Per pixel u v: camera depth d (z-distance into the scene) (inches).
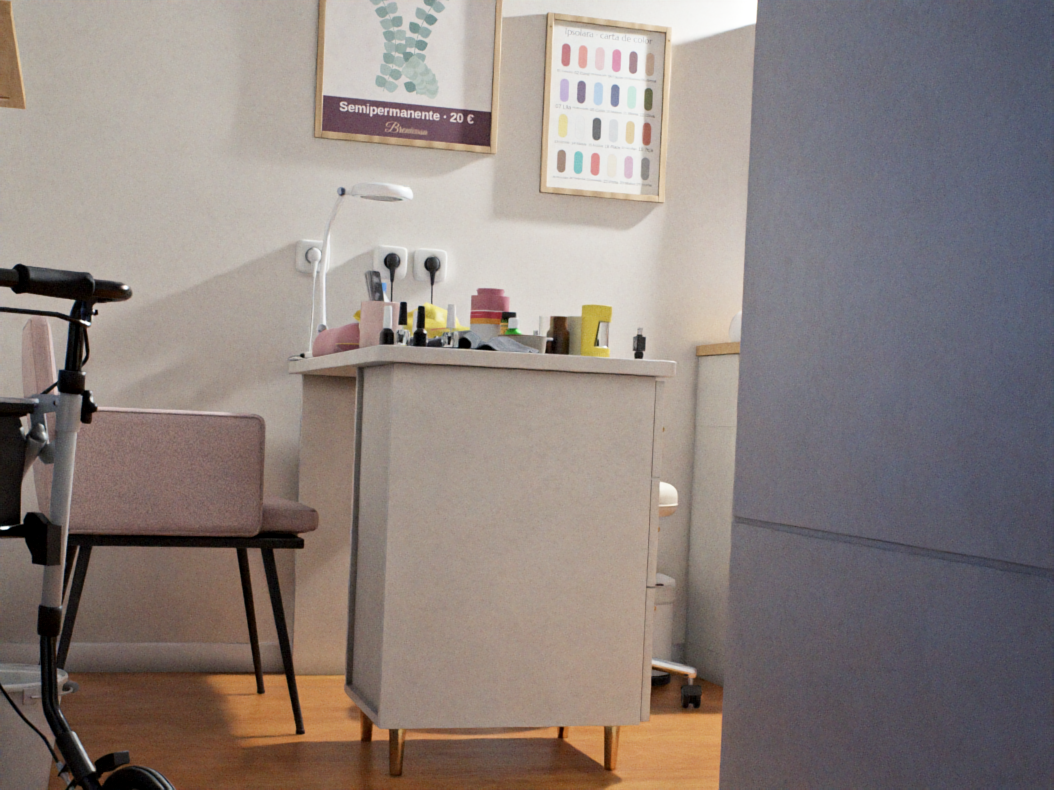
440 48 156.47
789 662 56.31
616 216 162.96
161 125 149.52
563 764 118.21
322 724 129.55
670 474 166.20
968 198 45.89
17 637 148.26
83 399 82.07
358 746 121.51
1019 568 43.10
